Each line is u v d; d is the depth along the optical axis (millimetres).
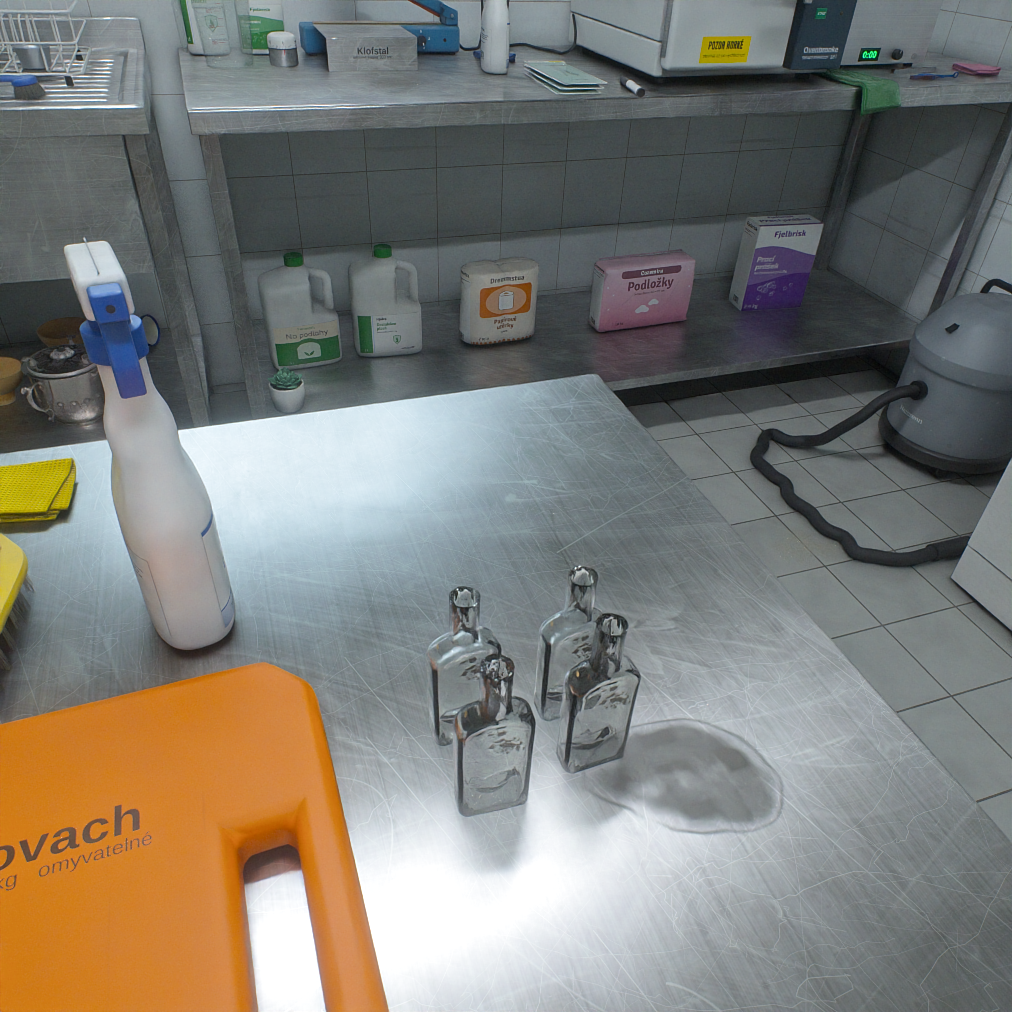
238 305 1699
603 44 1955
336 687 544
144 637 573
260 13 1829
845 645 1687
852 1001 402
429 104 1562
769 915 434
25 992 360
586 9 2007
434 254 2424
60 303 2161
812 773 505
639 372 2195
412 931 419
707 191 2605
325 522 683
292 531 672
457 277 2493
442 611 605
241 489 716
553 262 2572
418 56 1961
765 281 2500
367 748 506
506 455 775
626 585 636
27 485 690
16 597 564
